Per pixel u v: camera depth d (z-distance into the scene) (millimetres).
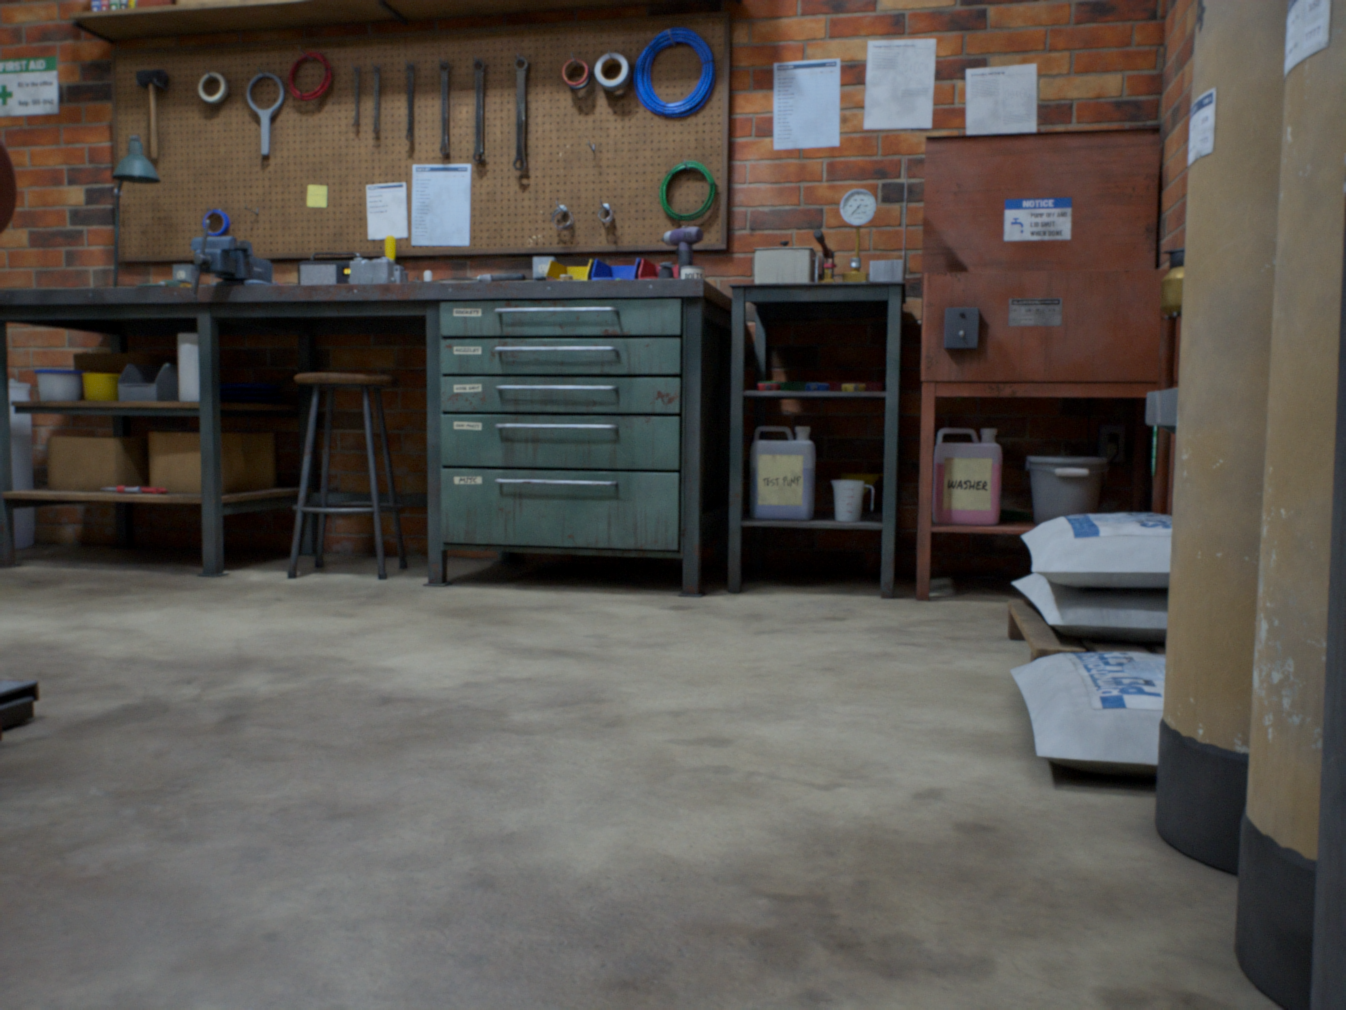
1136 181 3508
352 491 4217
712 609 3070
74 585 3385
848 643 2608
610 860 1292
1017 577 3754
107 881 1218
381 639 2594
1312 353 940
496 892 1201
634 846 1336
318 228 4135
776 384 3412
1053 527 2394
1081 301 3102
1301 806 956
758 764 1666
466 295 3331
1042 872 1271
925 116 3699
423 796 1507
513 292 3301
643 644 2569
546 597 3251
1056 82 3611
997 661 2424
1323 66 927
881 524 3310
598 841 1351
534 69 3926
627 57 3857
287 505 4023
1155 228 3500
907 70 3699
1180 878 1258
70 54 4314
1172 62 3417
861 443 3824
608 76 3876
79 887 1202
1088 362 3111
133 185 4274
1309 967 947
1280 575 982
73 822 1395
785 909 1166
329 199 4118
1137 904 1188
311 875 1240
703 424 3547
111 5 4056
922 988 1005
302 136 4120
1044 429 3701
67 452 3831
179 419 4340
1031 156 3568
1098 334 3100
